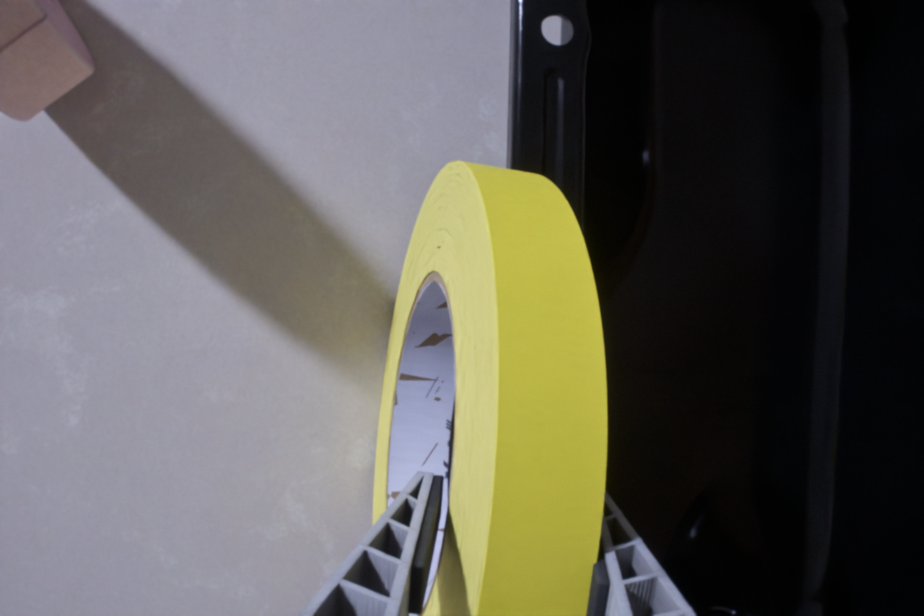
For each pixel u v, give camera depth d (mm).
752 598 254
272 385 217
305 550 222
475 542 104
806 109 254
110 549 206
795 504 254
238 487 216
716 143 247
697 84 245
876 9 237
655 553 243
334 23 217
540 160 173
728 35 247
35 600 201
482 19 228
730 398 250
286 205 216
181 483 211
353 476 225
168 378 209
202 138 209
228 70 210
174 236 208
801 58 253
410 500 118
